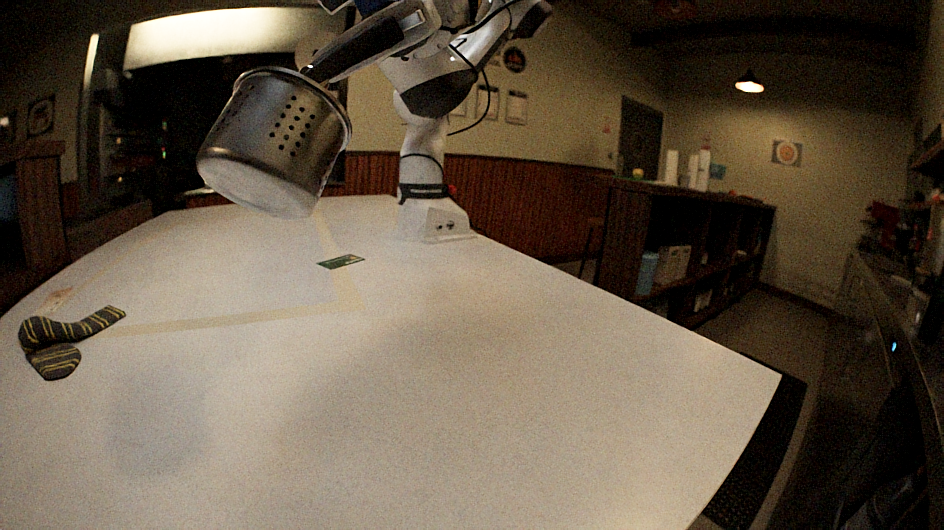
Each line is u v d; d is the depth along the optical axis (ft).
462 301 1.548
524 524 0.509
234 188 0.485
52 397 0.344
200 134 20.077
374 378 0.941
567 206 11.379
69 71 2.432
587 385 0.969
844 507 0.892
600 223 6.395
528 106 9.444
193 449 0.510
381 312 1.373
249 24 6.021
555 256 11.753
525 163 9.955
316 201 0.537
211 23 5.390
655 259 4.838
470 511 0.537
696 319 6.929
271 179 0.425
